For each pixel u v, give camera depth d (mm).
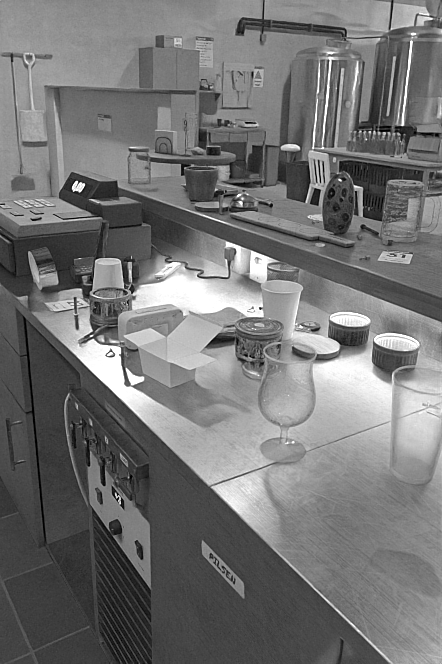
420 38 9223
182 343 1159
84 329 1362
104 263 1465
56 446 1792
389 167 7450
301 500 814
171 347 1182
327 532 757
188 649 1018
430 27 9351
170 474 955
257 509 795
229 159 3594
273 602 762
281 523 770
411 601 658
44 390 1714
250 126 9368
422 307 1137
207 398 1075
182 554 970
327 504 808
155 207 1957
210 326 1165
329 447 938
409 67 9362
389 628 624
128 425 1123
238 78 9401
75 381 1758
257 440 951
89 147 6631
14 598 1834
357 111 9461
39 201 2027
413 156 6784
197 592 948
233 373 1172
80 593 1705
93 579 1496
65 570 1784
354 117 9430
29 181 8233
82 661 1640
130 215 1863
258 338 1197
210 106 9330
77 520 1917
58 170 7375
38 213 1837
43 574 1927
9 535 2088
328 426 996
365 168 7366
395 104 9616
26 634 1716
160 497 1005
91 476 1363
